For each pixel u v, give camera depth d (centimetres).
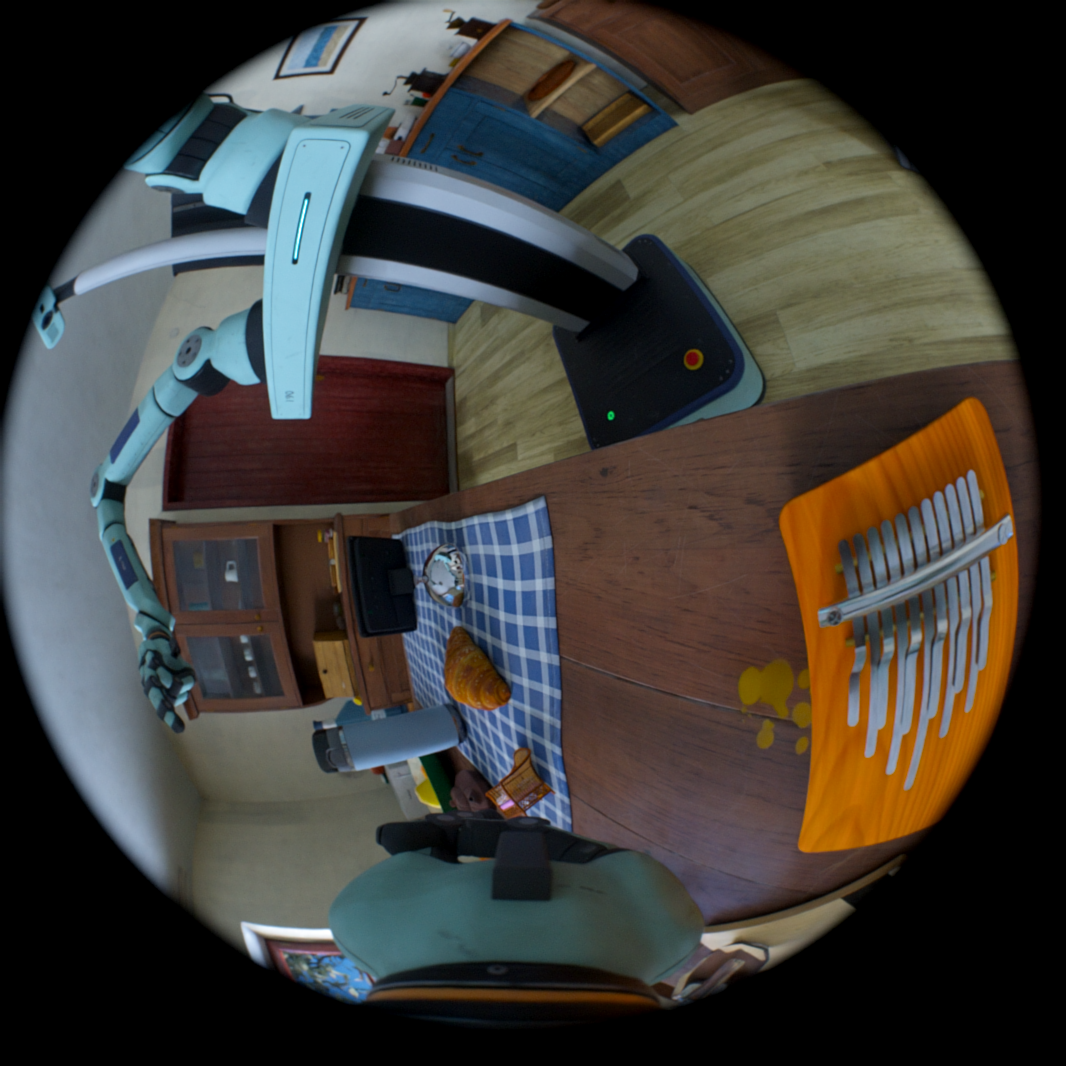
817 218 36.1
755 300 63.4
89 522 57.9
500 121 64.8
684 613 17.5
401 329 209.2
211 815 71.2
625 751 20.4
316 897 51.0
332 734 36.9
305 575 163.8
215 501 135.9
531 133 72.3
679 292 60.1
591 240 56.9
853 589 7.6
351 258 47.3
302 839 93.4
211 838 51.2
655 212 82.1
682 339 62.1
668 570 18.5
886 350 34.8
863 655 6.6
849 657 7.5
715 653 15.5
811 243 42.0
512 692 34.0
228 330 34.6
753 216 53.4
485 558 37.6
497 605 35.8
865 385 8.1
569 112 76.7
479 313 197.8
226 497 151.1
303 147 10.7
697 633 16.6
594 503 23.6
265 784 119.2
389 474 215.8
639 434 75.2
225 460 151.2
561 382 135.6
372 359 196.6
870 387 7.9
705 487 16.3
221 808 83.8
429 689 62.8
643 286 68.1
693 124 49.7
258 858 59.6
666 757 17.3
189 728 97.9
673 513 18.2
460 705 48.1
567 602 26.3
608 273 65.1
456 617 46.0
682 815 14.9
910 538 5.6
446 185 38.1
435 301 198.5
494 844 9.8
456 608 42.5
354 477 201.9
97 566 62.4
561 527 26.7
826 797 5.8
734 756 13.1
